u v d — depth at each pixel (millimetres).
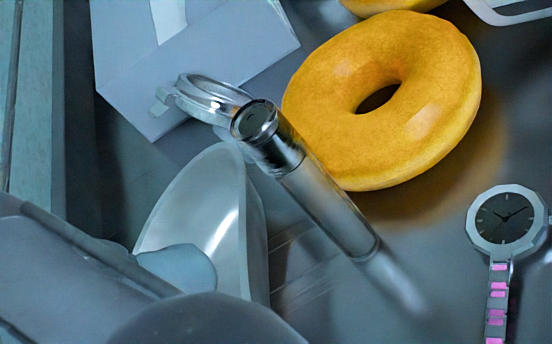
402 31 347
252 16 426
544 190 297
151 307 73
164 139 465
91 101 543
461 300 287
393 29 352
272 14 428
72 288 79
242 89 452
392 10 366
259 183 391
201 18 419
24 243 84
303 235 352
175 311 70
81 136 493
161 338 67
